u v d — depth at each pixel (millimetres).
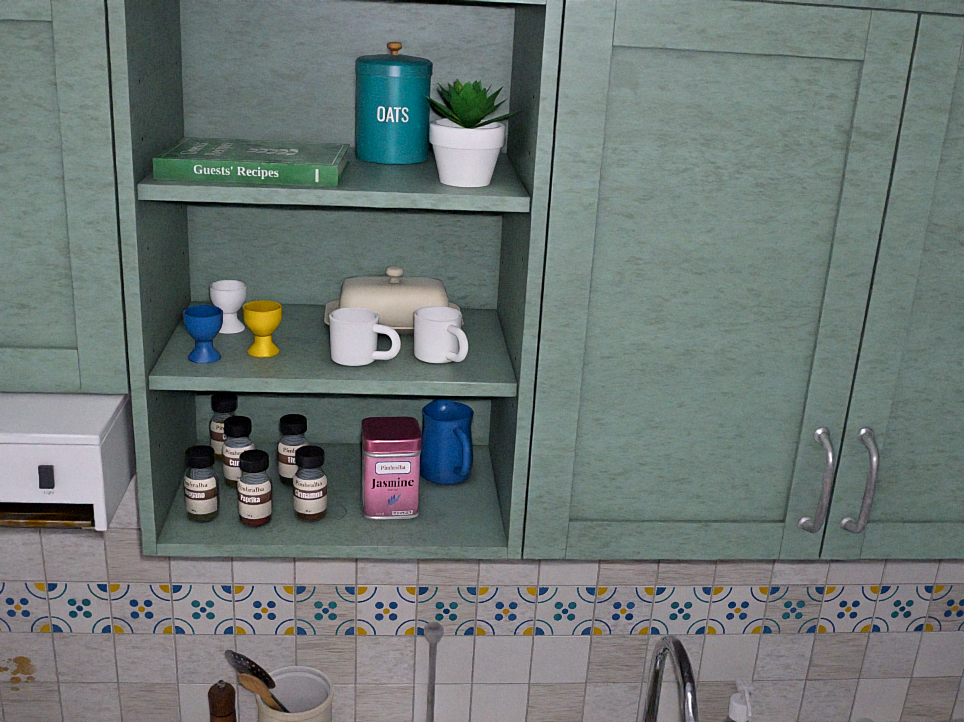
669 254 1239
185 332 1395
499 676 1815
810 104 1188
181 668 1762
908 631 1853
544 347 1260
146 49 1196
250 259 1504
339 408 1596
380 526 1388
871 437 1323
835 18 1148
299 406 1590
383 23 1404
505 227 1467
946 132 1211
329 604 1737
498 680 1818
